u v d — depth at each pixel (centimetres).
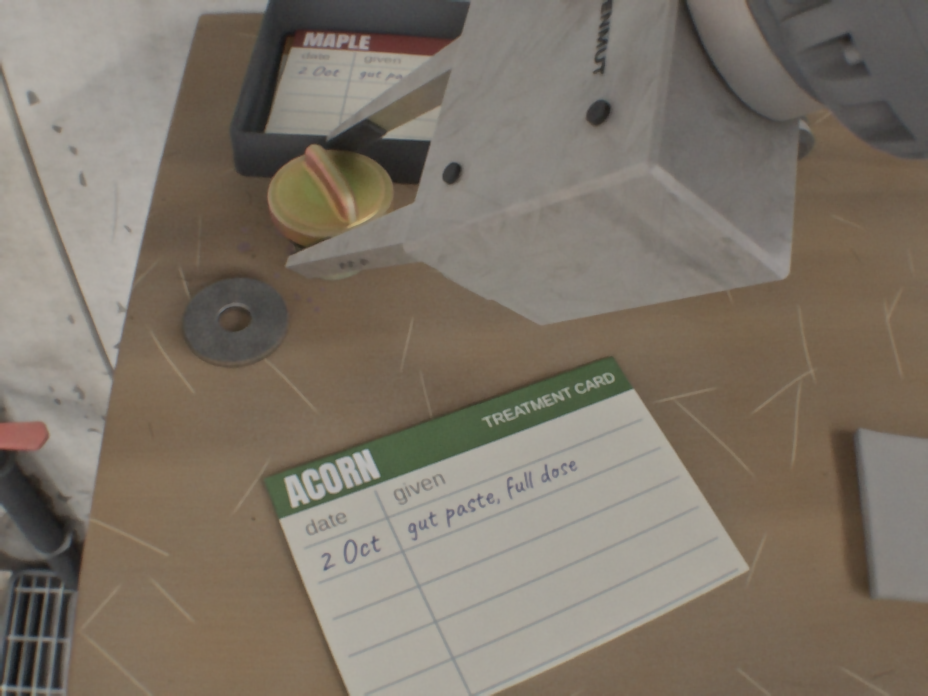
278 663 27.8
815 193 44.5
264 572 29.7
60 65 51.5
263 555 30.1
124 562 29.3
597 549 31.3
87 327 72.8
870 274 41.3
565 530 31.6
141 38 50.8
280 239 39.0
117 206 61.9
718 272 20.9
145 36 50.7
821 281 40.7
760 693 28.5
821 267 41.2
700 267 20.9
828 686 28.8
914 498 33.1
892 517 32.5
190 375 34.3
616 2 20.4
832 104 17.1
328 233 34.4
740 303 39.3
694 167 18.2
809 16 15.4
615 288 23.1
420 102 33.2
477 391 35.1
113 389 33.5
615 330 37.6
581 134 19.4
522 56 22.8
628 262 21.5
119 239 64.6
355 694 27.3
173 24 50.3
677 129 18.0
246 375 34.5
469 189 22.2
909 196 45.4
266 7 45.6
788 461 34.4
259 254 38.4
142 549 29.7
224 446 32.5
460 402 34.7
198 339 34.8
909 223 44.0
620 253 21.1
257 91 43.8
